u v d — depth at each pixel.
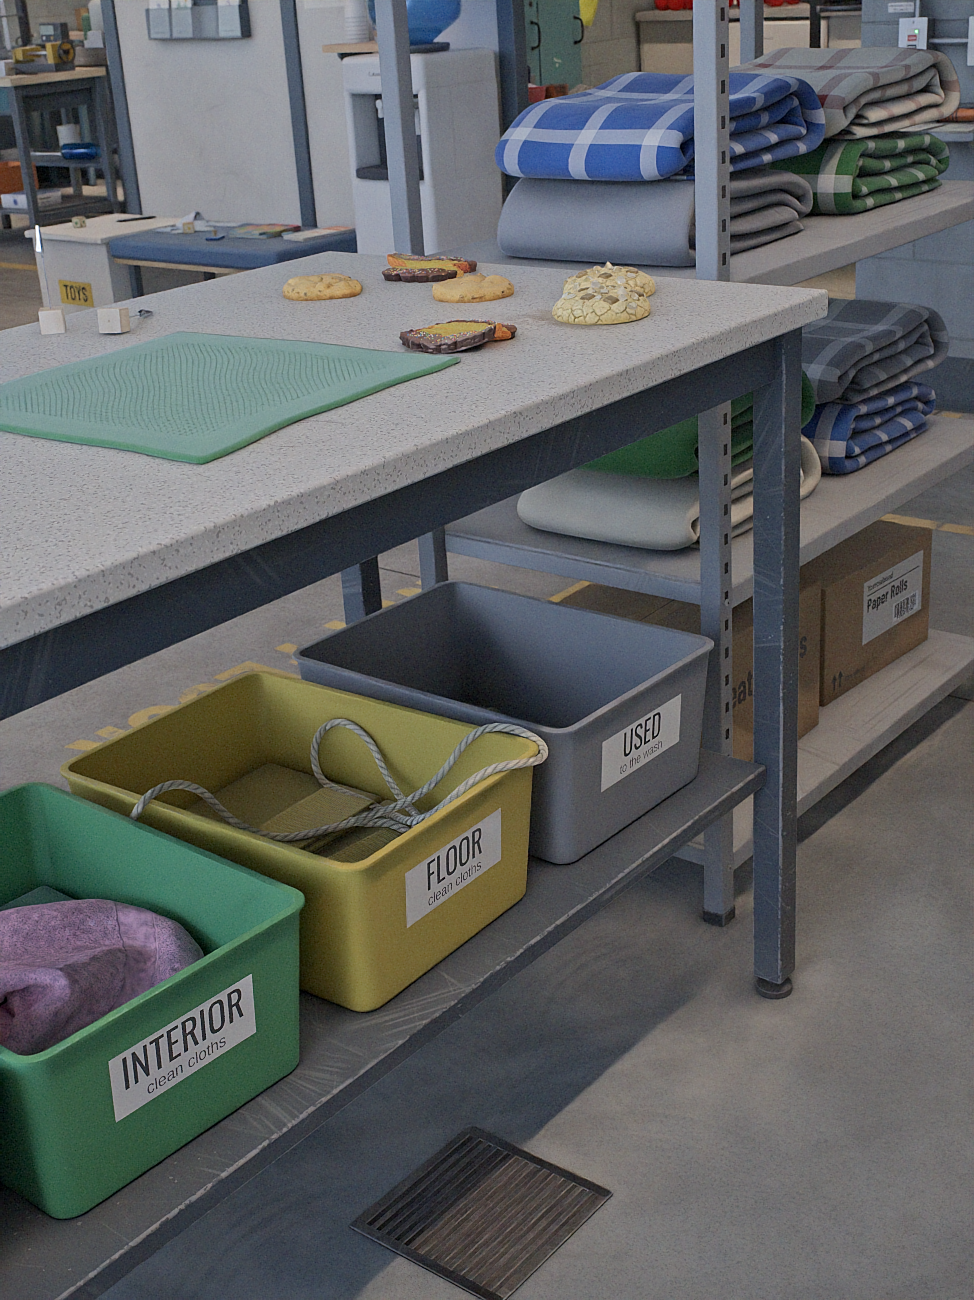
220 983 1.401
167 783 1.653
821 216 2.406
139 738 1.806
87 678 1.161
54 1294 1.275
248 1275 1.737
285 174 5.600
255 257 5.121
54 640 1.133
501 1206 1.804
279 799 1.853
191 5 5.571
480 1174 1.853
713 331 1.660
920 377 4.647
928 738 2.784
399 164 2.199
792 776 2.027
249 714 1.935
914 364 2.647
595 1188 1.821
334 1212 1.816
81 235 5.624
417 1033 1.563
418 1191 1.834
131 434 1.404
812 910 2.318
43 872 1.721
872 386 2.559
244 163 5.700
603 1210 1.794
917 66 2.457
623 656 2.024
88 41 8.409
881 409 2.598
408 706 1.873
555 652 2.091
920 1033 2.047
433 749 1.798
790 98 2.218
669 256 2.078
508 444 1.433
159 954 1.531
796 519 1.907
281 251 5.088
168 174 5.950
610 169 2.089
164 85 5.814
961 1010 2.085
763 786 2.027
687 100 2.191
